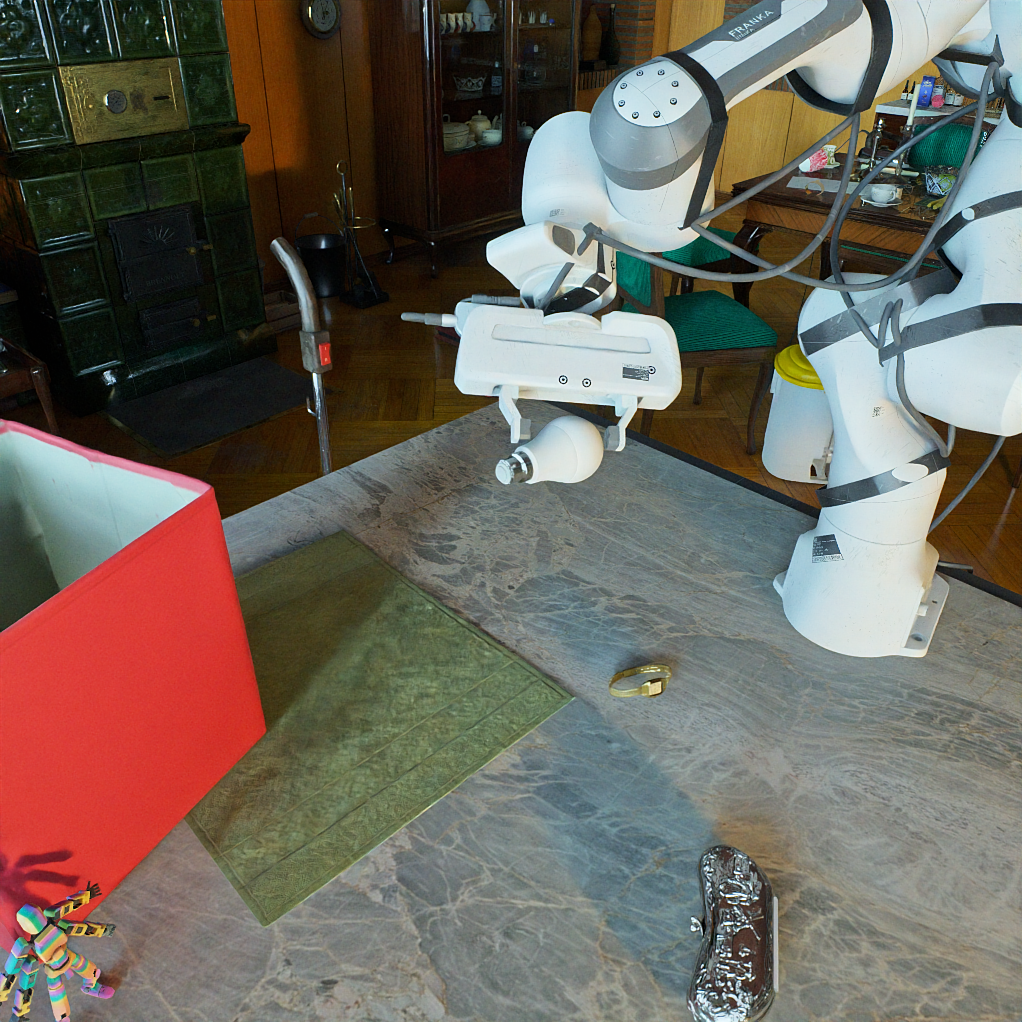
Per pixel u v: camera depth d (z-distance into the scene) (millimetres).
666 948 668
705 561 1097
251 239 3632
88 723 626
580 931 679
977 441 3259
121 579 622
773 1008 629
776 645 965
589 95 5851
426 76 4261
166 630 678
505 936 675
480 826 761
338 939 671
